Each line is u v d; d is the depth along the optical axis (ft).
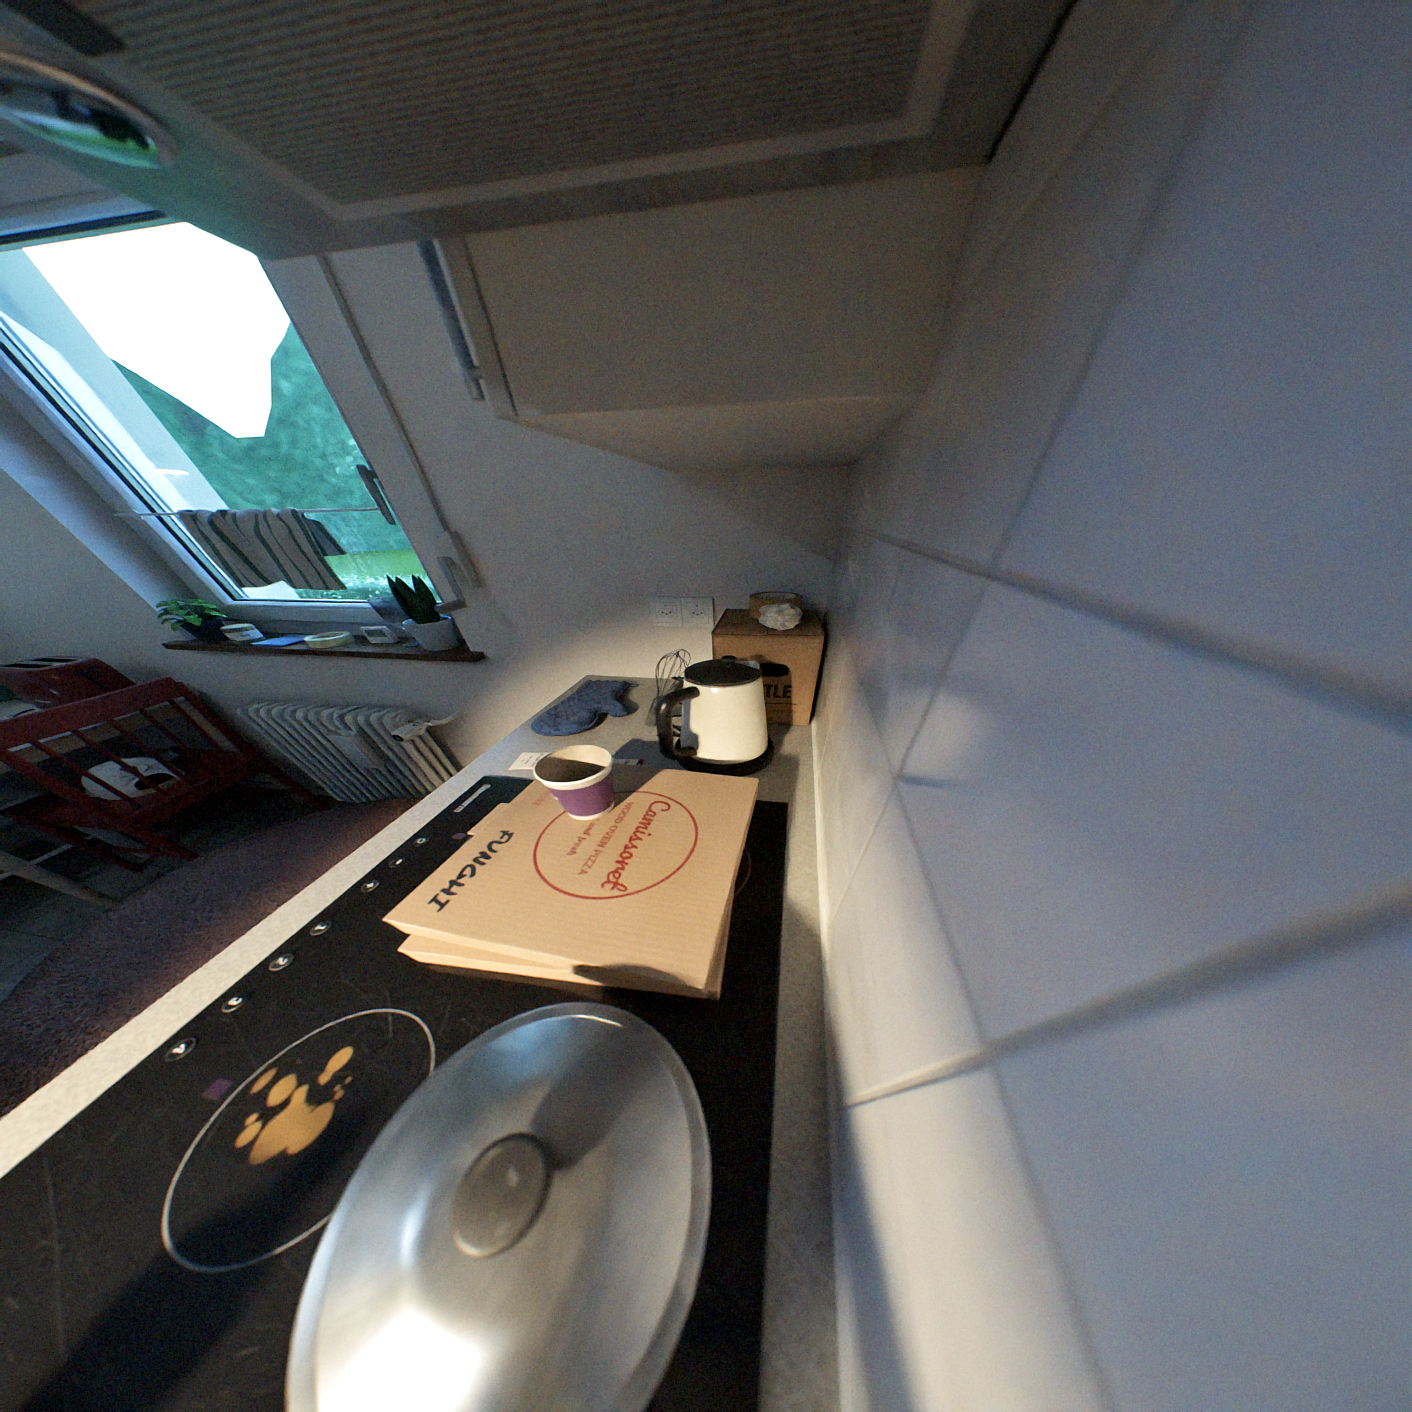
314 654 3.780
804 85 0.521
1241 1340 0.180
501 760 2.363
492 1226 0.554
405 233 0.806
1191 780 0.229
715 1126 0.927
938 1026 0.495
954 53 0.489
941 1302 0.421
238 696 4.659
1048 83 0.484
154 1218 0.817
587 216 0.769
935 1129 0.474
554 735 2.541
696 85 0.519
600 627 3.242
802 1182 0.858
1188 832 0.227
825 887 1.472
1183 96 0.286
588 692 3.062
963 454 0.620
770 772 2.211
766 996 1.174
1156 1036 0.232
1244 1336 0.179
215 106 0.534
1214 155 0.258
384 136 0.580
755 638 2.264
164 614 3.721
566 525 2.714
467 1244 0.542
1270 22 0.232
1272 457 0.207
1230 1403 0.182
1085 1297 0.258
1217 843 0.212
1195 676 0.233
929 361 0.848
